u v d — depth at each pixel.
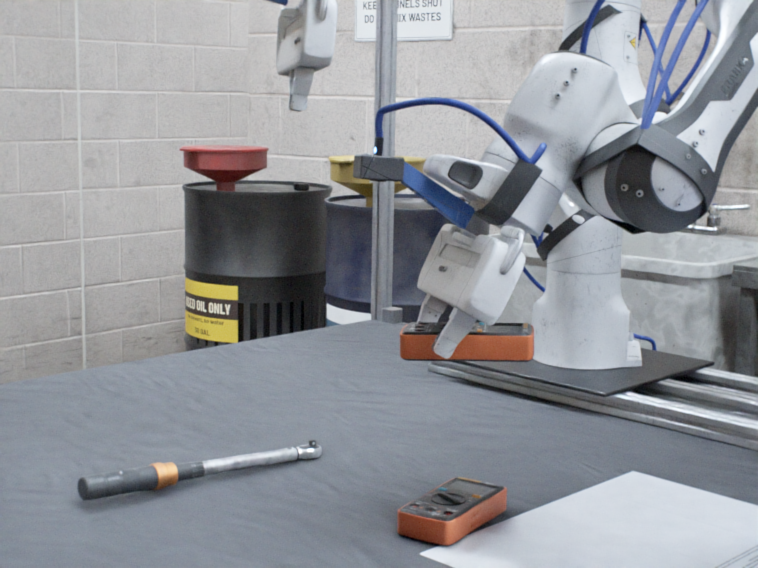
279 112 4.004
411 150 3.625
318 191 3.529
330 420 1.577
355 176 1.130
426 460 1.414
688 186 1.065
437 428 1.550
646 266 2.480
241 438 1.489
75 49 4.764
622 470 1.392
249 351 1.982
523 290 2.715
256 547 1.137
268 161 4.066
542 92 1.120
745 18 1.104
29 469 1.356
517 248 1.057
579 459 1.431
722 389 1.747
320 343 2.055
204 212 3.488
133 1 4.941
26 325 4.753
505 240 1.089
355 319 3.114
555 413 1.634
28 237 4.710
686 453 1.464
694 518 1.239
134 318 5.143
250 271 3.467
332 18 1.276
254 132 4.099
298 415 1.598
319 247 3.576
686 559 1.129
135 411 1.604
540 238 1.820
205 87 5.276
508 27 3.337
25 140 4.649
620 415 1.618
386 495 1.289
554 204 1.140
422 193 1.126
